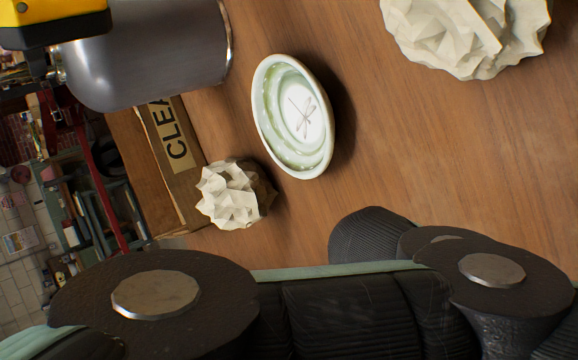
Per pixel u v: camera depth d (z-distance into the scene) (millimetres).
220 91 442
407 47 171
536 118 183
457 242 62
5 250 5671
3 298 5566
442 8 142
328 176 336
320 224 369
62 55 334
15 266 5706
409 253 87
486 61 152
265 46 345
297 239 413
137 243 4332
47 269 5711
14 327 5578
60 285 5550
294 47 314
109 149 4072
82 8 228
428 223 263
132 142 721
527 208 202
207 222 526
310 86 299
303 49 306
